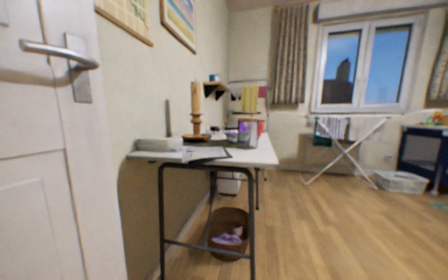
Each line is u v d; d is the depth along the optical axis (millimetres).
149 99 887
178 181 1250
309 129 2779
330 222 1516
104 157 447
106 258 467
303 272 1037
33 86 306
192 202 1538
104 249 460
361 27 2422
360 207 1756
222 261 1121
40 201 325
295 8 2414
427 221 1518
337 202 1859
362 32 2430
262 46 2729
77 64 366
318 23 2466
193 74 1440
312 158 2763
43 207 329
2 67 269
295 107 2771
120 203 727
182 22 1163
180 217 1307
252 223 732
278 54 2550
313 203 1843
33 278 320
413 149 2268
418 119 2410
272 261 1117
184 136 1012
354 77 2577
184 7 1182
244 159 620
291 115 2808
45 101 323
